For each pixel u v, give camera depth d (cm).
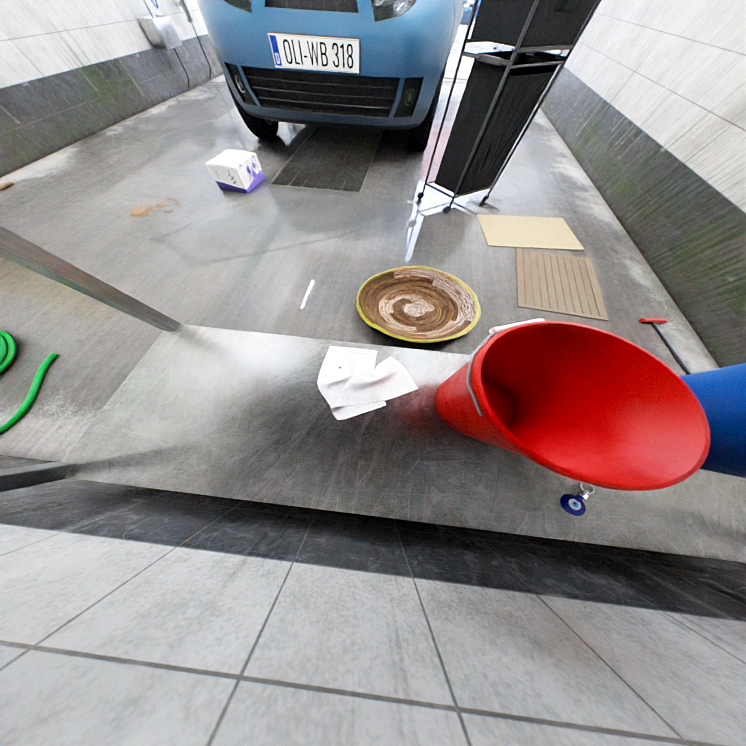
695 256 96.3
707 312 89.6
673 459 22.7
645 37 138.1
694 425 23.7
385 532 43.0
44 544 29.3
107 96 174.1
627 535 38.1
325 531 40.8
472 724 16.2
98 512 38.4
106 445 42.5
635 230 122.4
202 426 44.7
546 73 85.5
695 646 25.1
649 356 27.3
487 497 40.2
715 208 93.0
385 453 43.3
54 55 145.9
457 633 23.3
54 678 16.0
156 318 50.6
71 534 31.9
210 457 42.0
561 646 23.2
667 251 106.4
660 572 39.9
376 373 51.5
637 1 148.5
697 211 98.4
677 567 42.4
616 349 29.5
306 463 42.0
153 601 23.0
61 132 154.9
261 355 53.2
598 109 163.5
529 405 45.0
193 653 18.6
